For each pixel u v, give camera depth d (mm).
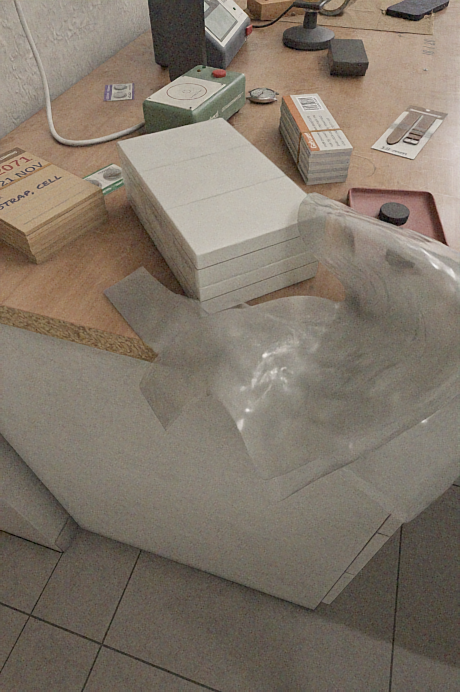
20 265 431
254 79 720
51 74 673
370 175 531
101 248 446
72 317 386
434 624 979
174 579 1039
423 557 1066
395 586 1027
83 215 445
